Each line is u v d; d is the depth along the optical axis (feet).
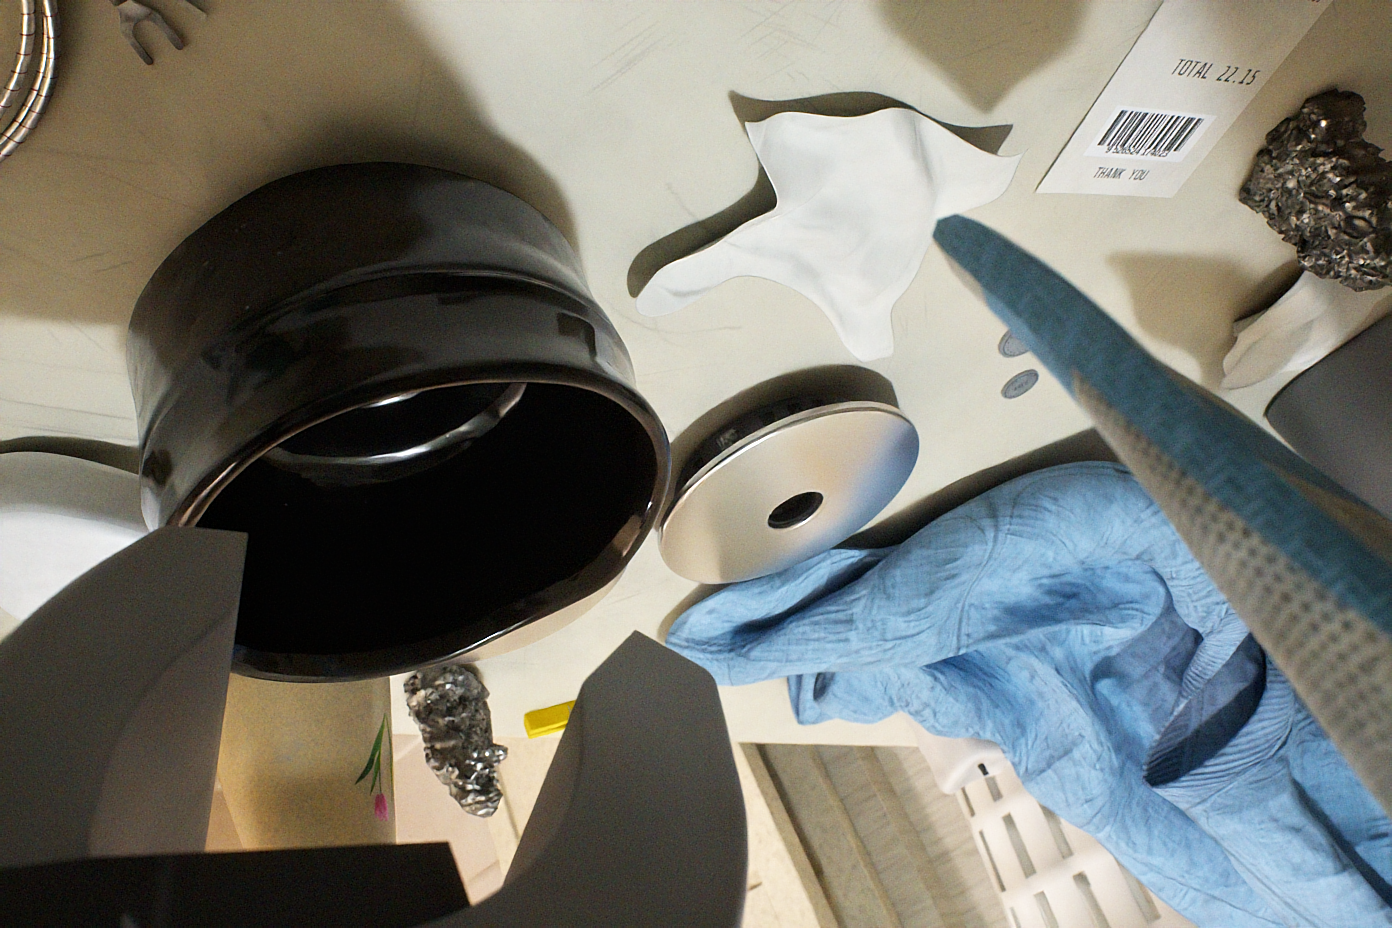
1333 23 1.046
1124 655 1.880
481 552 0.944
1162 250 1.281
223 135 0.709
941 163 0.976
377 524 0.959
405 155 0.775
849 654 1.600
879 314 1.121
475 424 0.982
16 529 0.821
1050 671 1.795
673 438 1.222
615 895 0.357
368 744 1.217
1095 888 2.411
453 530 0.962
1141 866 2.056
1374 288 1.151
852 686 1.835
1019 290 0.337
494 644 1.308
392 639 0.883
